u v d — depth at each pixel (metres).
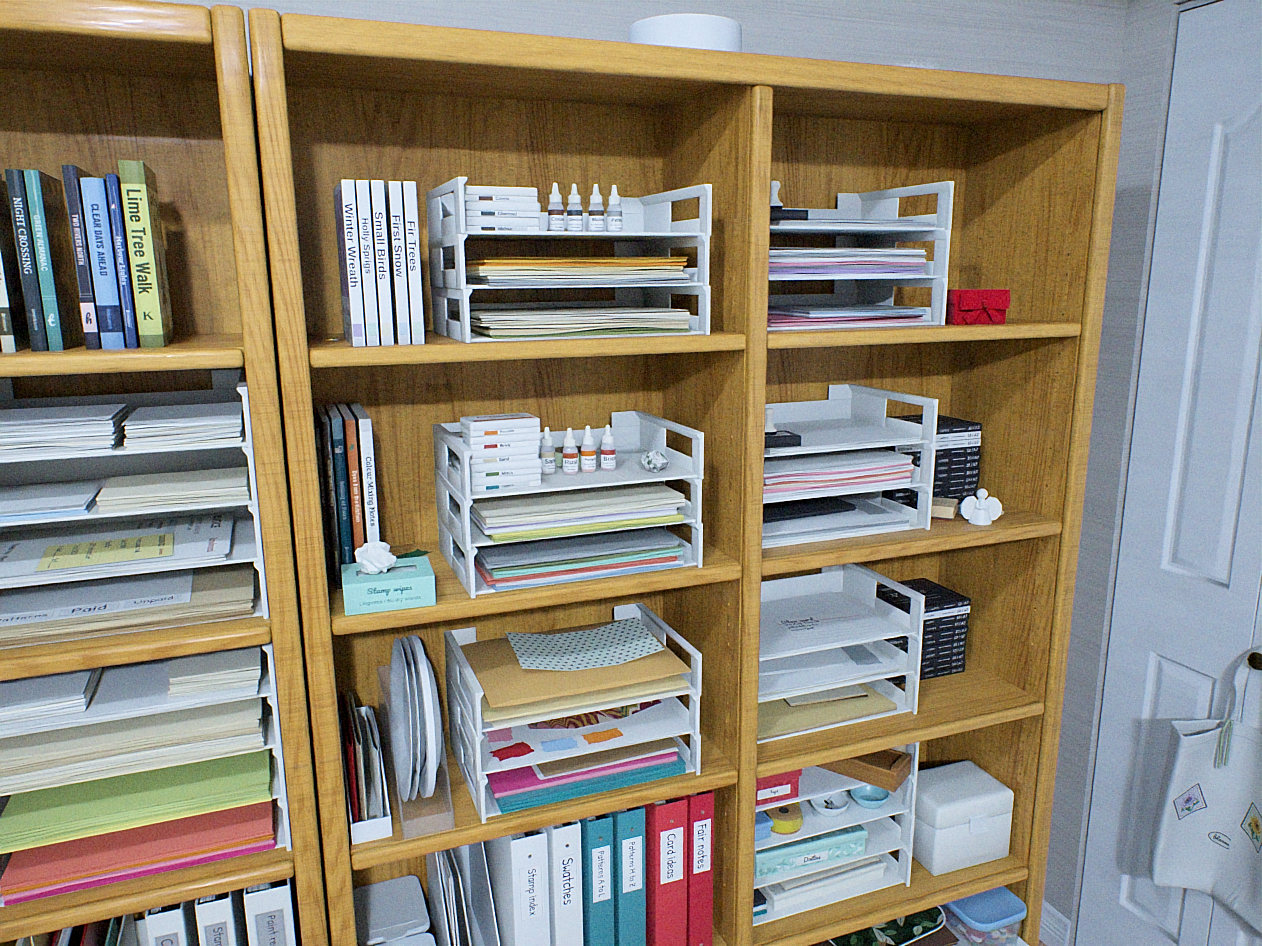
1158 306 1.780
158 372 1.273
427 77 1.215
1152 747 1.881
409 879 1.550
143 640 1.069
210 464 1.288
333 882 1.186
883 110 1.491
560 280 1.172
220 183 1.254
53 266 1.003
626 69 1.118
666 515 1.294
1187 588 1.774
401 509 1.434
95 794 1.151
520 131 1.385
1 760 1.059
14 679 1.120
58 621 1.055
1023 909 1.669
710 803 1.410
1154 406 1.807
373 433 1.395
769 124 1.201
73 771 1.089
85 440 1.038
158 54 1.077
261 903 1.178
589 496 1.297
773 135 1.535
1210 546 1.724
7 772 1.060
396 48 1.020
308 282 1.320
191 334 1.278
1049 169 1.509
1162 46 1.713
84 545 1.137
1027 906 1.701
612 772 1.354
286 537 1.080
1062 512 1.550
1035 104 1.350
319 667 1.124
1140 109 1.767
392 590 1.156
